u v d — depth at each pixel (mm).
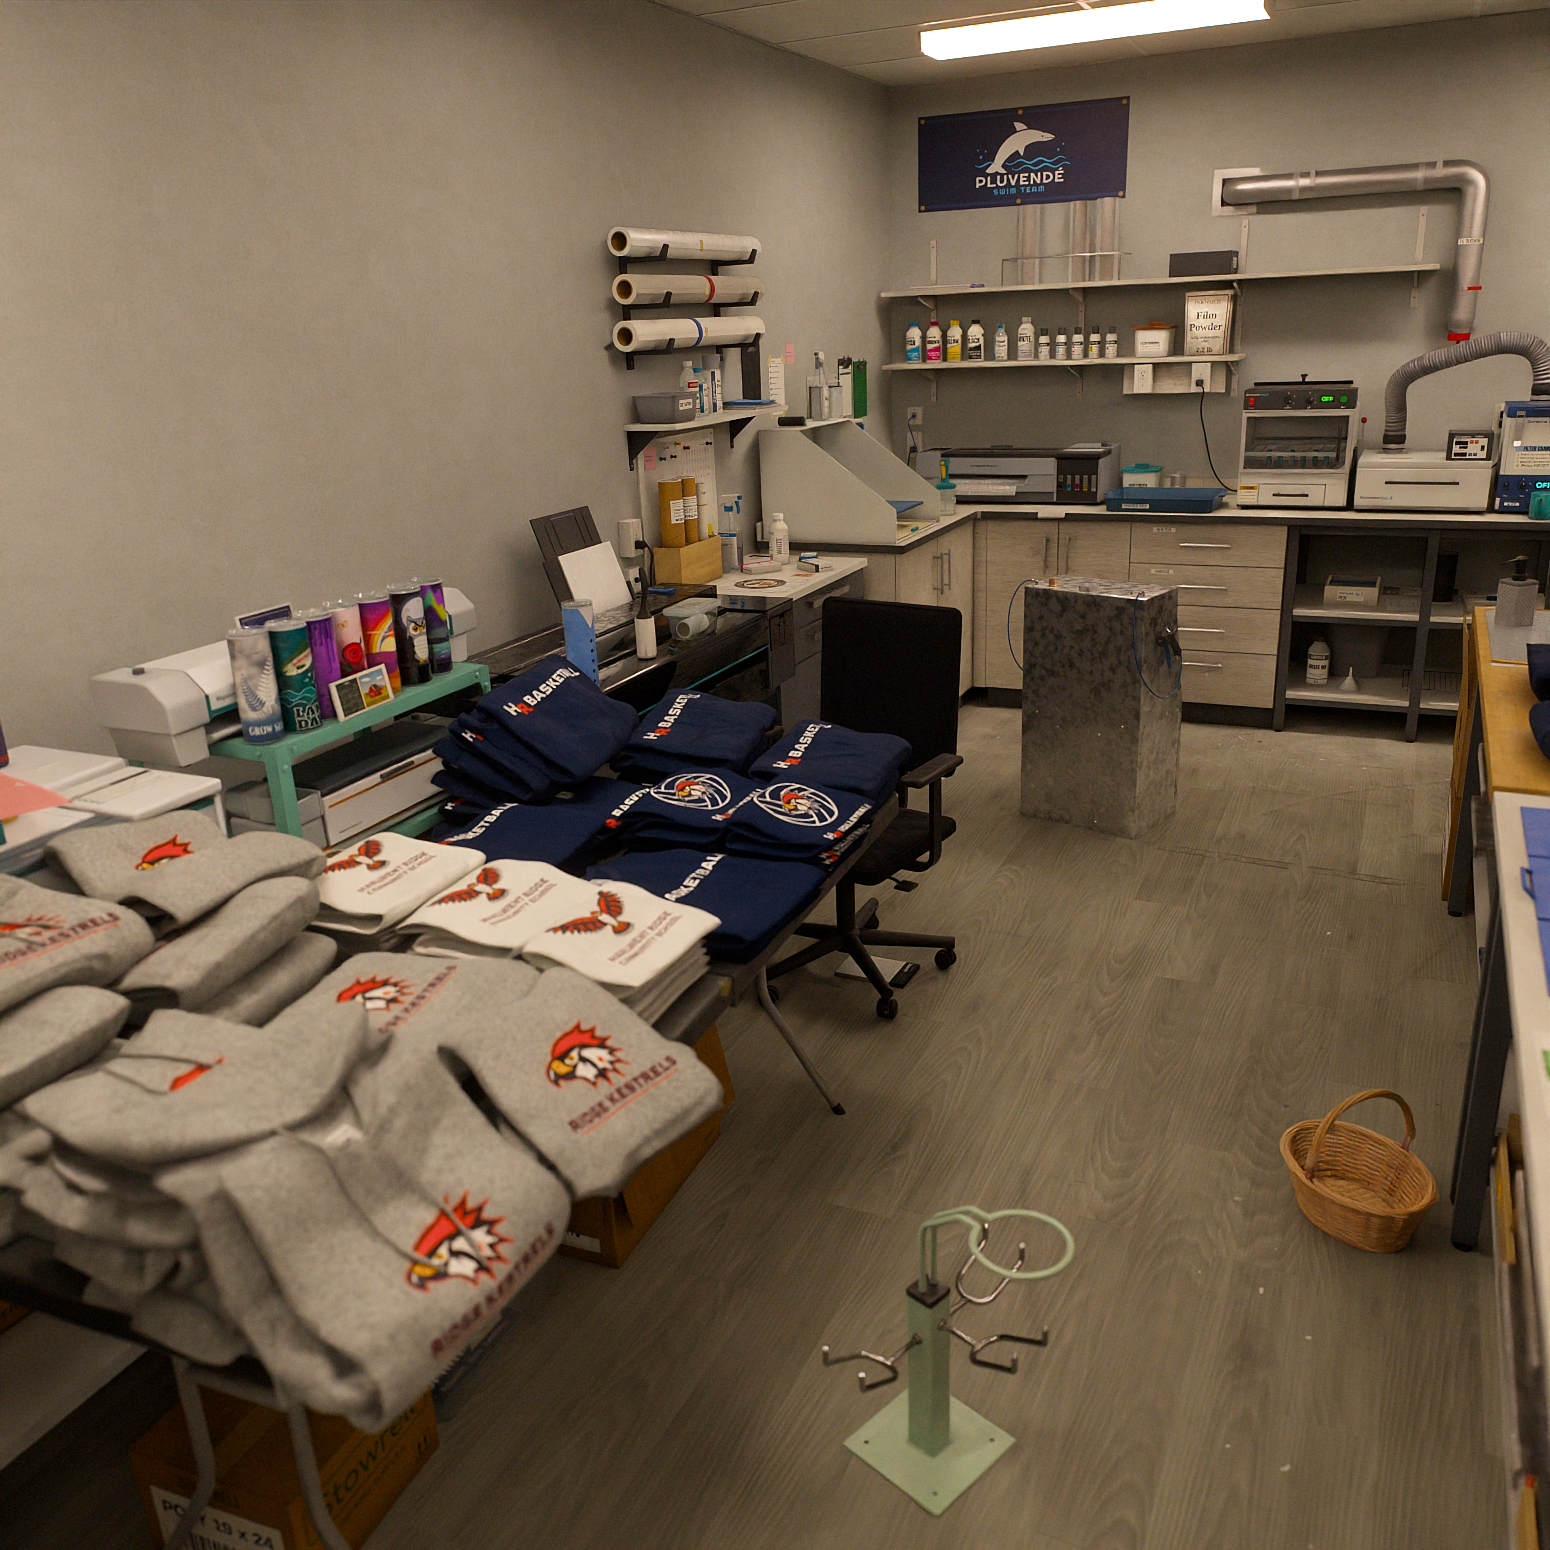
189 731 2417
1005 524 5782
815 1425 2193
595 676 3214
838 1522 2015
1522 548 5550
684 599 4056
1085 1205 2699
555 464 4029
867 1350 2347
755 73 4909
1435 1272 2472
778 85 5083
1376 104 5279
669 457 4611
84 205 2554
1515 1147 2425
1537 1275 1208
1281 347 5696
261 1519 1881
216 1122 1377
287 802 2469
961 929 3927
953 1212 1971
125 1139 1324
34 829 2103
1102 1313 2408
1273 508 5494
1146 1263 2529
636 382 4392
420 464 3486
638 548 4401
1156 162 5676
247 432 2963
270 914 1900
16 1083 1542
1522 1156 2425
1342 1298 2418
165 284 2734
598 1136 1620
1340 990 3488
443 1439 2198
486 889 2154
